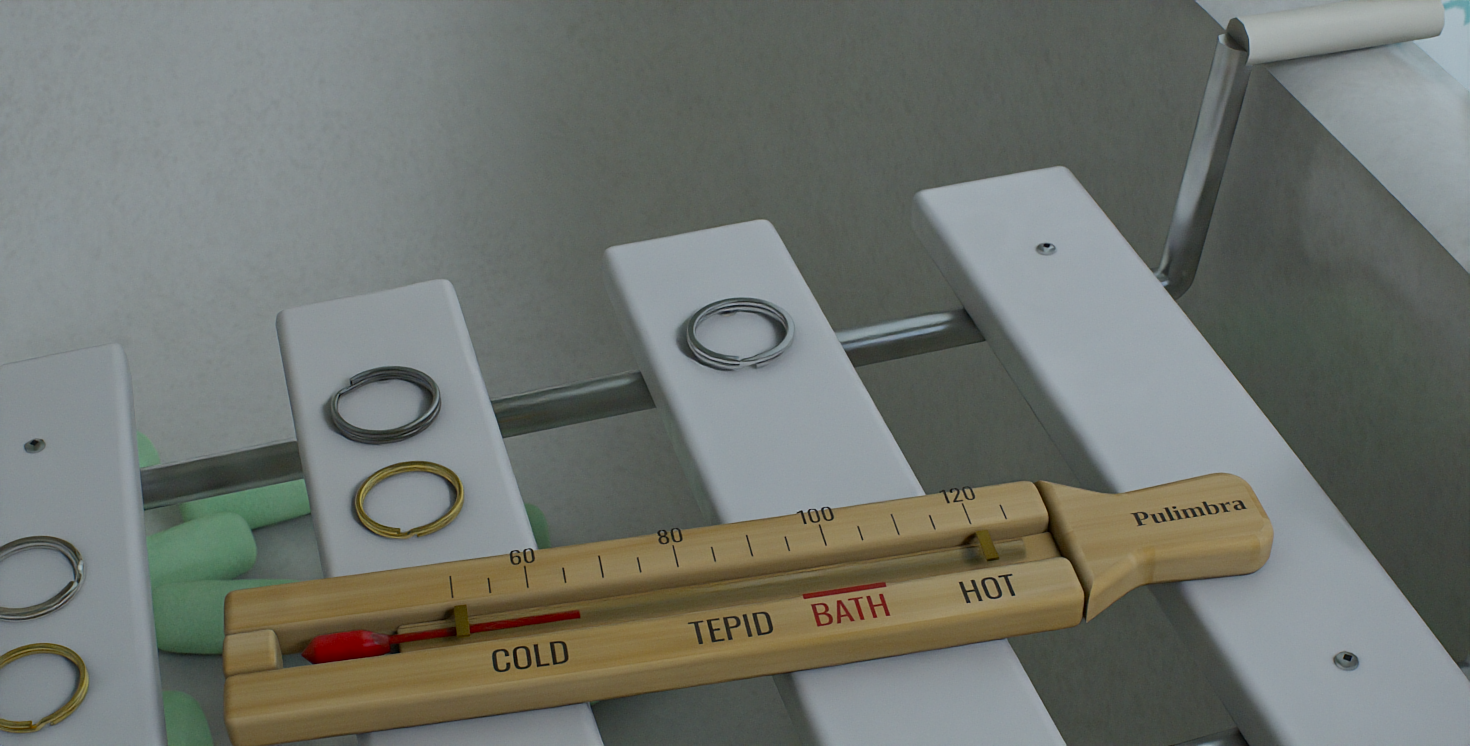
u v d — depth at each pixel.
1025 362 0.557
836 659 0.461
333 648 0.457
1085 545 0.477
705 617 0.461
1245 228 0.612
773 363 0.556
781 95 0.993
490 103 1.191
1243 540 0.477
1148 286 0.581
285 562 1.015
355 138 1.209
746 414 0.538
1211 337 0.644
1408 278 0.529
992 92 0.785
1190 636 0.480
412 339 0.568
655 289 0.585
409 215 1.211
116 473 0.524
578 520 1.034
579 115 1.158
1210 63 0.619
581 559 0.477
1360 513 0.568
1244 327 0.621
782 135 1.000
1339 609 0.473
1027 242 0.600
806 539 0.481
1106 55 0.687
